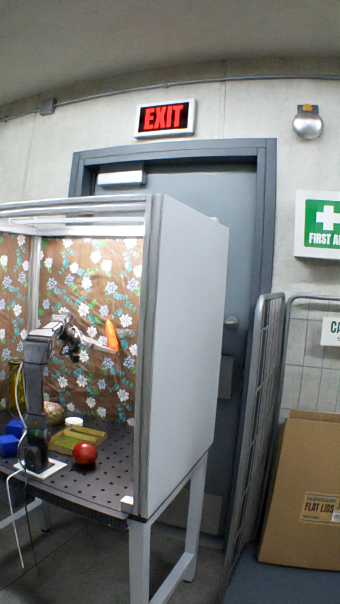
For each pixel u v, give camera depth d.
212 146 1.816
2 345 1.666
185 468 1.247
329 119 1.624
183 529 2.063
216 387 1.525
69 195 2.109
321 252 1.565
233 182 1.903
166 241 0.962
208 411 1.448
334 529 1.457
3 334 1.671
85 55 1.756
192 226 1.127
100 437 1.457
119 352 1.693
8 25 1.362
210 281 1.333
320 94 1.629
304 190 1.579
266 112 1.728
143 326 0.953
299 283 1.710
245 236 1.892
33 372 1.142
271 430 1.722
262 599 1.271
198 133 1.850
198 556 1.802
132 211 0.968
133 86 1.971
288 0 1.191
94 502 1.027
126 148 1.978
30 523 1.914
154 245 0.936
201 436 1.391
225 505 1.959
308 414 1.632
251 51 1.668
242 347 1.912
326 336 1.620
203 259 1.244
